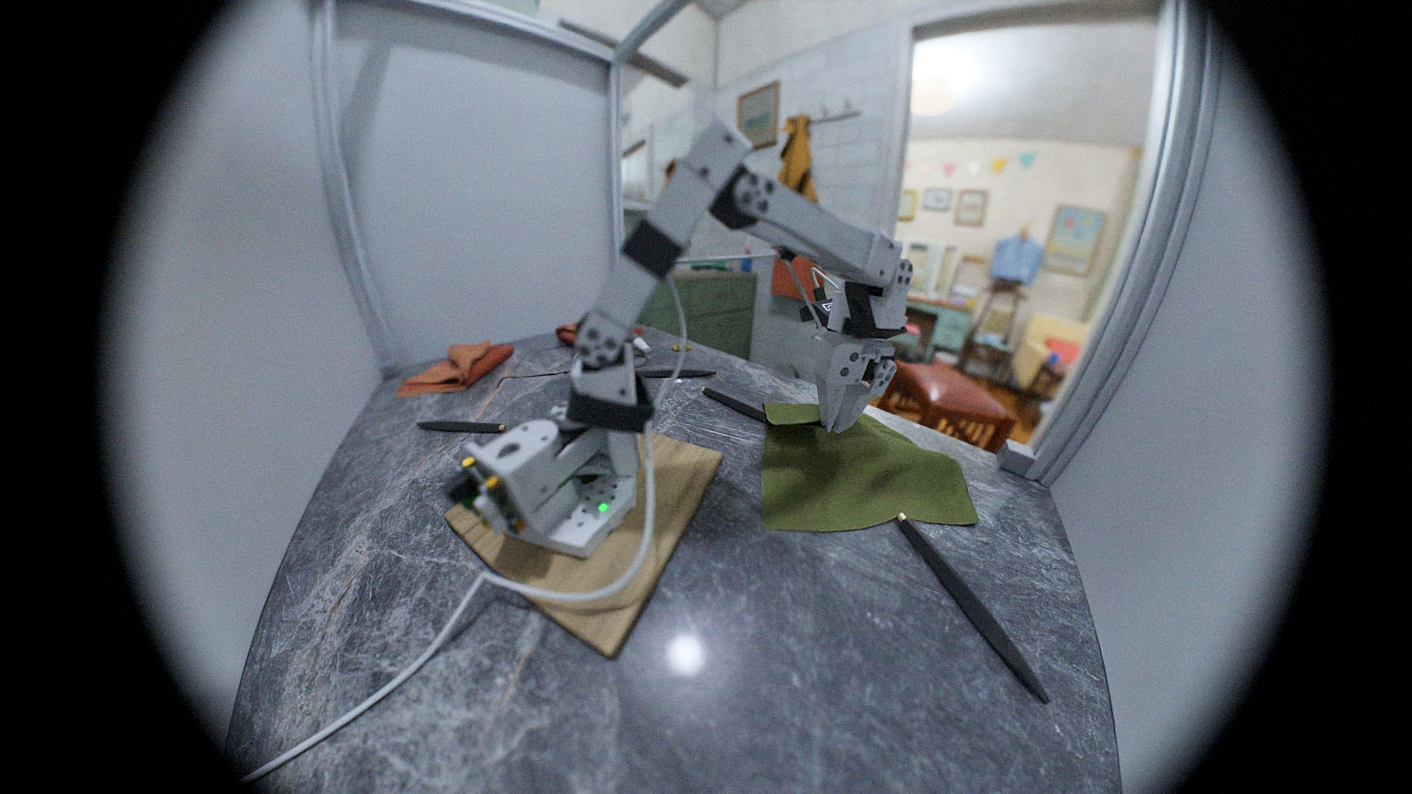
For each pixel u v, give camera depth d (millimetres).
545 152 469
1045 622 92
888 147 867
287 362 139
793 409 300
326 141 189
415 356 422
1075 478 156
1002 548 144
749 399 358
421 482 180
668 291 1138
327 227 223
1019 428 1504
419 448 217
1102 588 87
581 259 631
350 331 272
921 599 124
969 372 2553
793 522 183
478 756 53
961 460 241
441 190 362
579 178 547
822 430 287
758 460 248
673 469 219
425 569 119
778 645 111
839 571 148
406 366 413
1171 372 84
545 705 77
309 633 61
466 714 65
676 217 112
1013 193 1749
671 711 83
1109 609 75
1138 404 108
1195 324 68
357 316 300
